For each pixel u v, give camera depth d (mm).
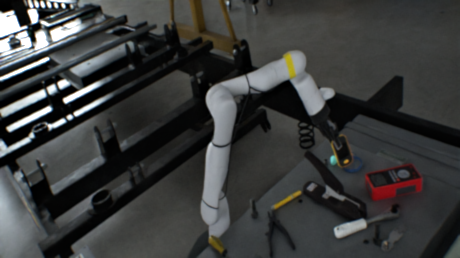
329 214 1545
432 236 1383
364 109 2053
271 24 5208
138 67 3191
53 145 3808
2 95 3163
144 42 3901
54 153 3685
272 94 2312
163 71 2883
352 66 3841
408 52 3826
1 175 3565
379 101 2192
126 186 1837
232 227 1597
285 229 1506
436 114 2987
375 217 1461
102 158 2186
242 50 2732
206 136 2044
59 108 2858
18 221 2999
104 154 2165
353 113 2119
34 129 2456
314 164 1570
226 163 1507
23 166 3611
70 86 3558
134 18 6739
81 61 3486
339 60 3997
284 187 1719
